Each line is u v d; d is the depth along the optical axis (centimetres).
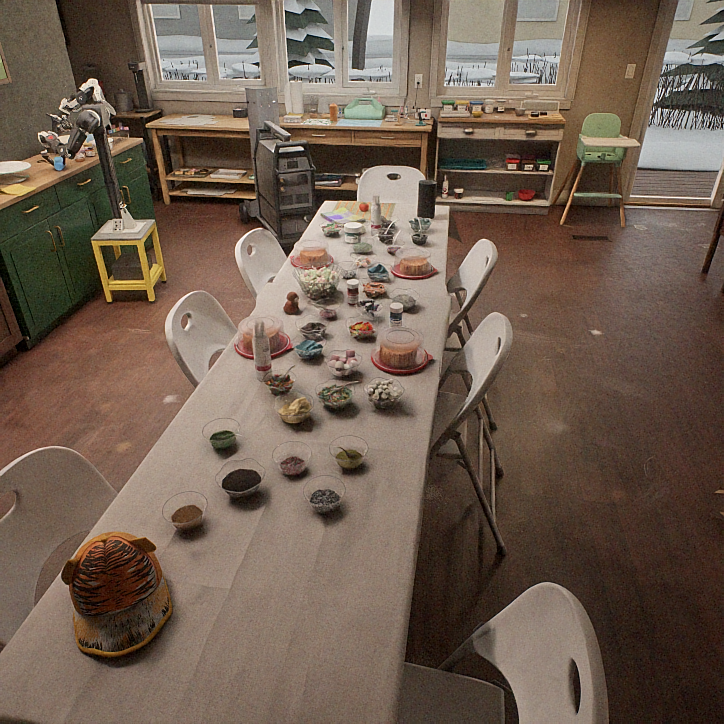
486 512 217.9
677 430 291.8
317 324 222.2
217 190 599.1
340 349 213.1
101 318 391.2
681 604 209.7
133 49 578.1
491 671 189.0
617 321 387.2
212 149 618.2
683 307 403.9
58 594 127.1
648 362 344.7
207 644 117.3
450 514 245.0
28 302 345.8
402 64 550.4
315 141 544.0
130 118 568.6
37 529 150.2
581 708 101.5
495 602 210.1
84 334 373.1
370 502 149.5
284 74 583.1
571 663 110.5
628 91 537.6
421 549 229.8
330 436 171.5
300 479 156.5
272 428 174.7
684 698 182.3
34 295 350.5
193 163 628.9
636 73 529.5
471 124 530.7
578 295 420.1
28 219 341.5
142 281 404.7
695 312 397.7
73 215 381.4
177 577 130.6
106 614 118.1
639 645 196.7
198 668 113.2
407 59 547.1
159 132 562.6
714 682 186.6
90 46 582.4
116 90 600.7
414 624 202.8
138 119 612.9
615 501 251.4
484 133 533.8
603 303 409.3
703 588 215.3
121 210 389.6
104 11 564.2
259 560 134.4
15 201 328.4
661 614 206.4
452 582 217.0
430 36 536.5
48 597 126.5
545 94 557.4
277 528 142.3
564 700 107.4
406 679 142.1
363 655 115.3
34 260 348.3
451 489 257.2
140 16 565.4
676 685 185.7
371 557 135.0
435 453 207.8
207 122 562.7
